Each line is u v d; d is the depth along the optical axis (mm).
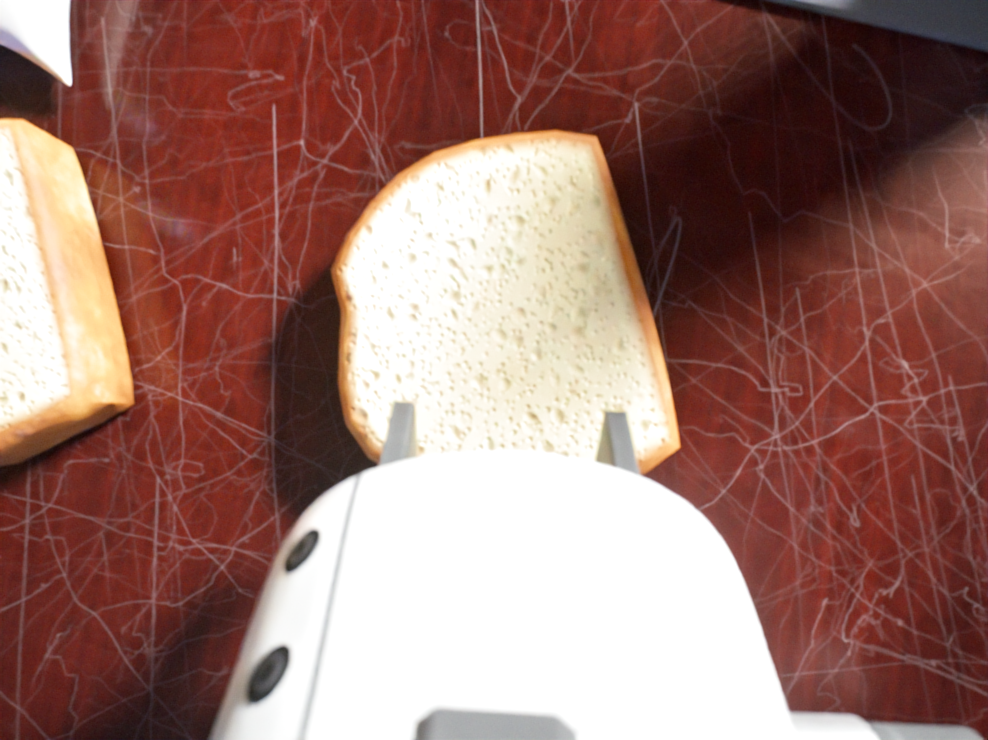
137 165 190
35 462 186
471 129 181
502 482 88
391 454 112
